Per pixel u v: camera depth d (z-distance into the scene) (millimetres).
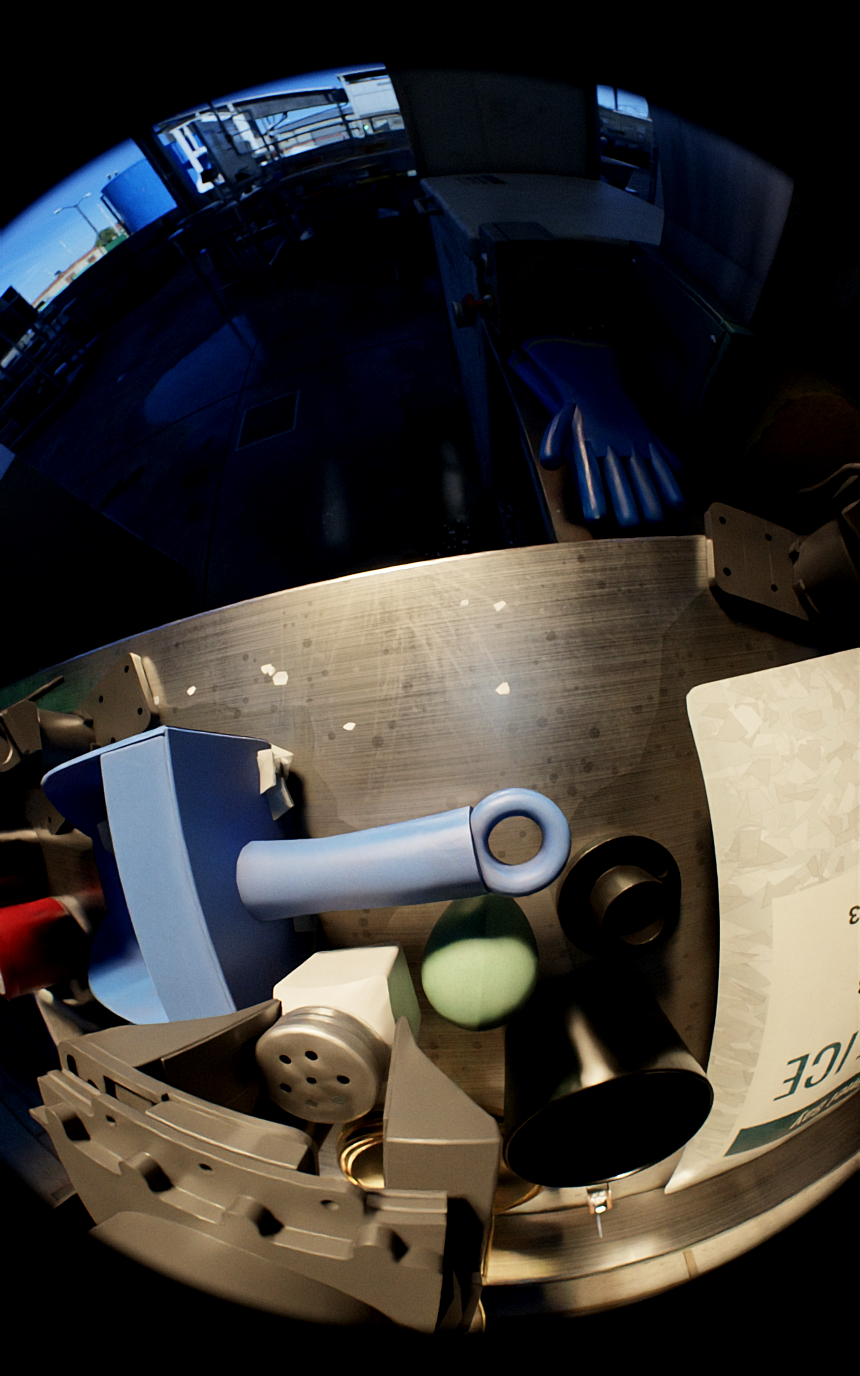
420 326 1410
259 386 1492
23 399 1812
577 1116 142
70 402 2117
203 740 167
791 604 193
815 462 251
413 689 233
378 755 230
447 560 242
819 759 128
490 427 696
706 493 361
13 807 285
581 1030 140
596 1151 108
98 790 239
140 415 1677
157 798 139
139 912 133
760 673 160
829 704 137
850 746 122
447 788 222
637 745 209
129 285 2106
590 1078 105
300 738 238
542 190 362
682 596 216
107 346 2288
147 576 1192
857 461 220
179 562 1308
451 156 380
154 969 129
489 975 150
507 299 336
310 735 238
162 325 2020
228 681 253
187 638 264
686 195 95
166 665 264
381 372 1376
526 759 218
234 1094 69
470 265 405
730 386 232
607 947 181
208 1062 65
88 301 1960
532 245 248
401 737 230
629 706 213
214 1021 80
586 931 188
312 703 241
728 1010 128
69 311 1909
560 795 212
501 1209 132
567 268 369
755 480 309
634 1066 103
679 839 196
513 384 419
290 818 227
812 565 171
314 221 1432
